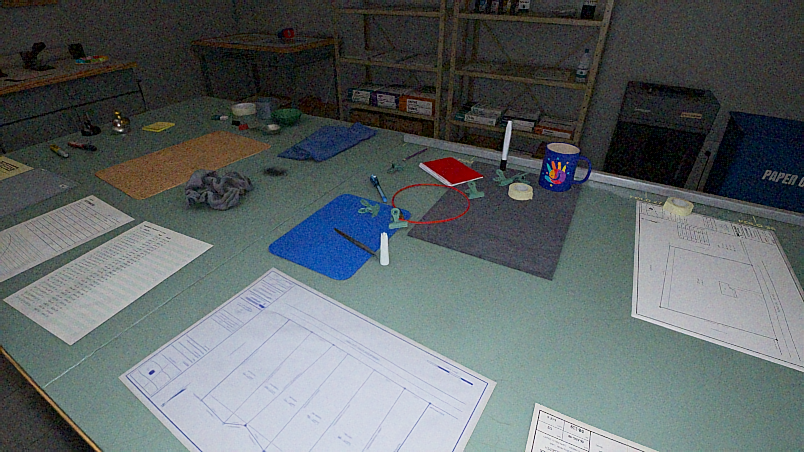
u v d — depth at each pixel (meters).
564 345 0.551
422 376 0.509
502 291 0.647
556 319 0.593
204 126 1.373
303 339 0.561
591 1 2.095
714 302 0.620
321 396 0.484
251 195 0.933
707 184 2.393
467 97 3.069
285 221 0.836
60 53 2.688
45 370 0.510
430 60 2.825
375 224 0.818
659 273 0.683
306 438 0.438
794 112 2.146
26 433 1.300
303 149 1.114
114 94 2.551
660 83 2.418
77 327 0.575
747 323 0.580
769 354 0.530
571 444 0.431
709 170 2.507
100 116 2.512
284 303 0.623
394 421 0.456
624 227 0.812
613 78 2.537
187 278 0.675
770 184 1.967
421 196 0.927
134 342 0.554
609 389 0.490
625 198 0.919
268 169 1.057
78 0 2.706
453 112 3.229
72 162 1.111
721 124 2.356
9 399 1.408
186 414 0.461
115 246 0.754
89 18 2.798
